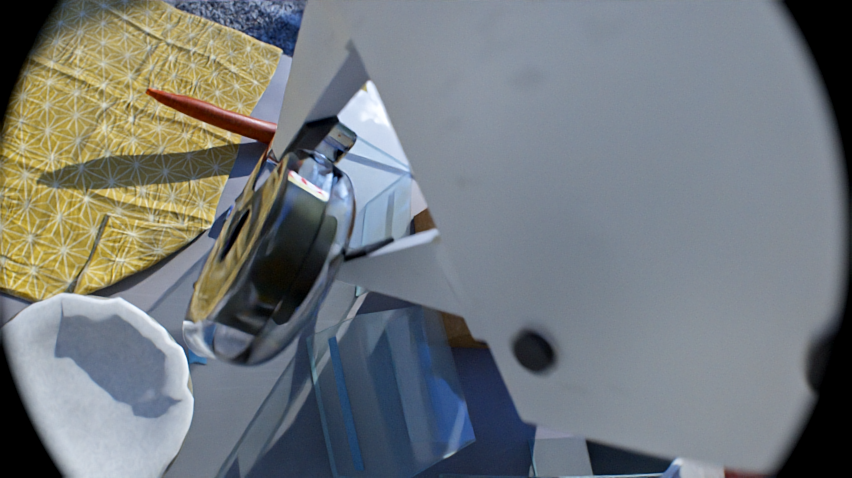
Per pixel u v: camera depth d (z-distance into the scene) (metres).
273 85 0.494
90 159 0.307
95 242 0.289
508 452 0.519
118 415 0.193
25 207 0.256
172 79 0.394
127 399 0.200
